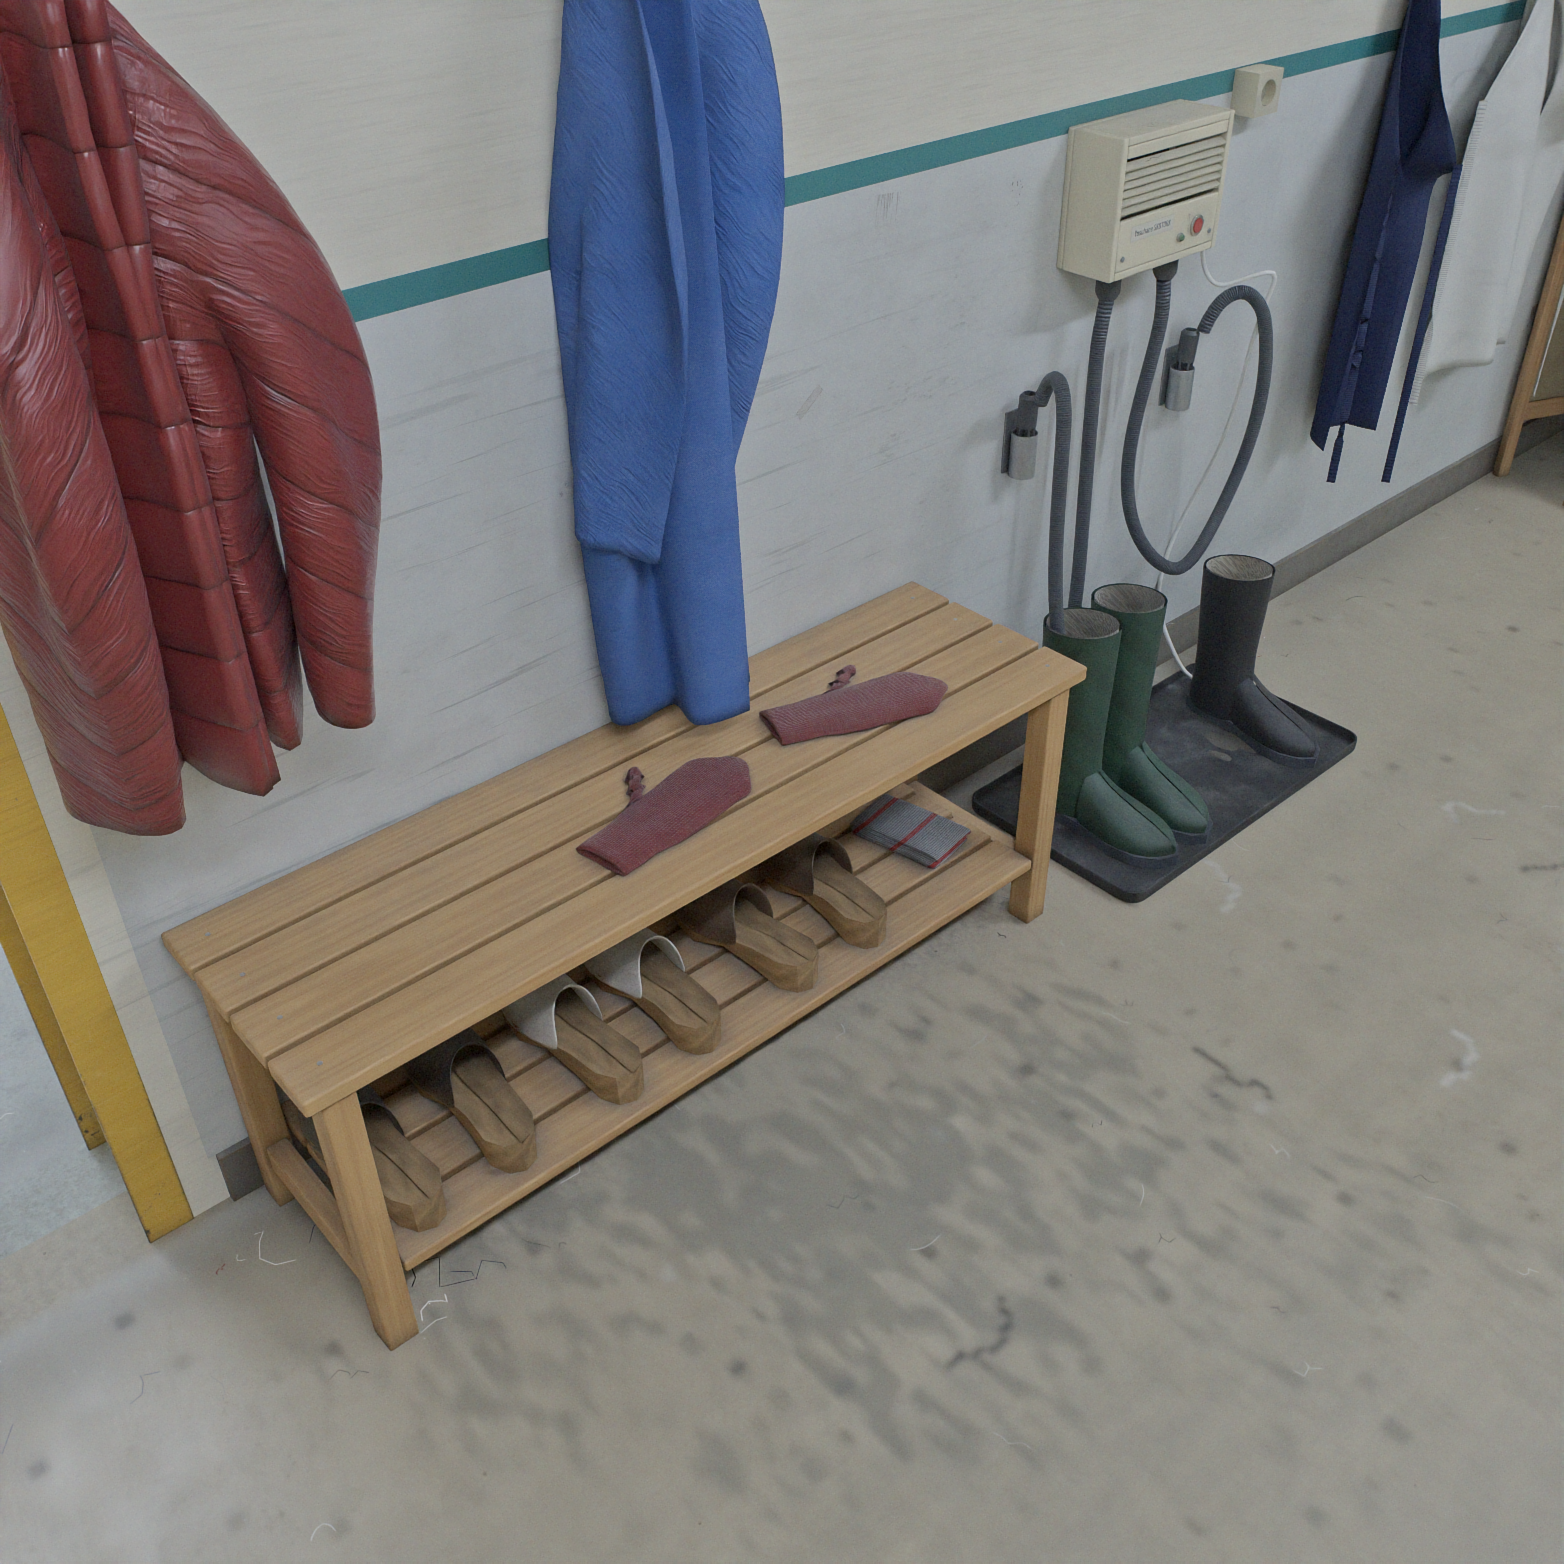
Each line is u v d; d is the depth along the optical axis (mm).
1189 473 2750
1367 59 2550
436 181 1533
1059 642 2366
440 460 1682
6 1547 1584
